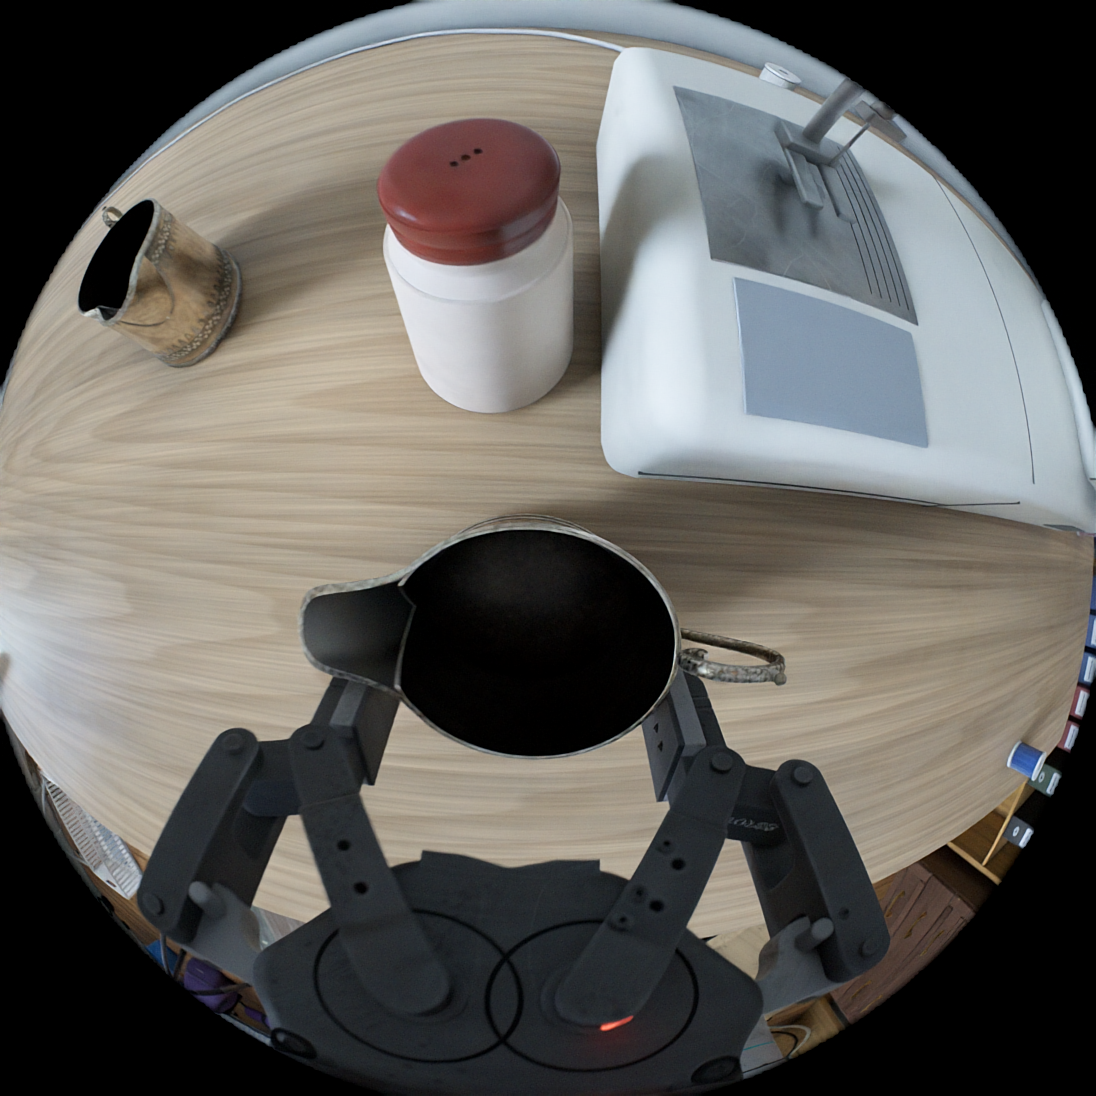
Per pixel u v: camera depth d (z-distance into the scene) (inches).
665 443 4.35
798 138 3.05
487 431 7.21
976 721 7.92
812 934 2.04
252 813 3.40
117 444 6.91
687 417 3.89
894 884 35.58
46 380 6.59
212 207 6.70
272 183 6.76
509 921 2.38
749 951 12.82
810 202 3.29
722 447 4.14
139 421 6.92
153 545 7.05
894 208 3.73
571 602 7.22
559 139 6.96
